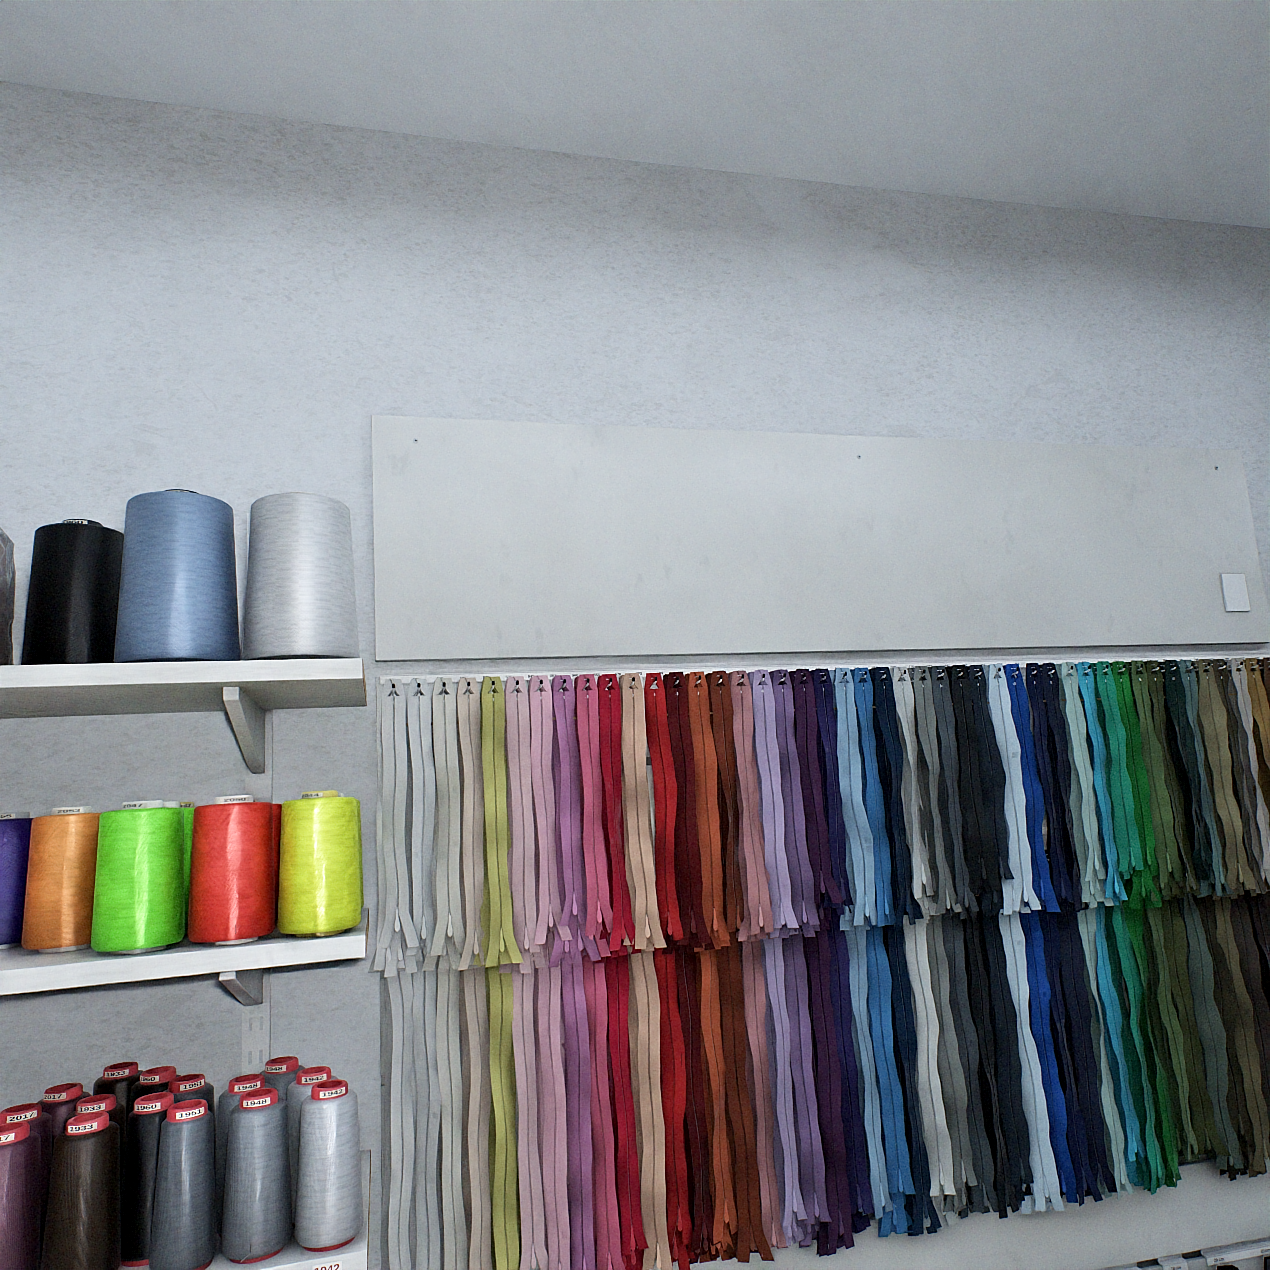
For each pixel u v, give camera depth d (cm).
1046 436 137.9
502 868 100.7
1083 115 125.9
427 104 116.6
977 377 136.7
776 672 112.4
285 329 113.2
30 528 102.8
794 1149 106.9
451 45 107.9
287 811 82.9
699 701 109.4
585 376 121.7
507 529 113.9
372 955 103.9
